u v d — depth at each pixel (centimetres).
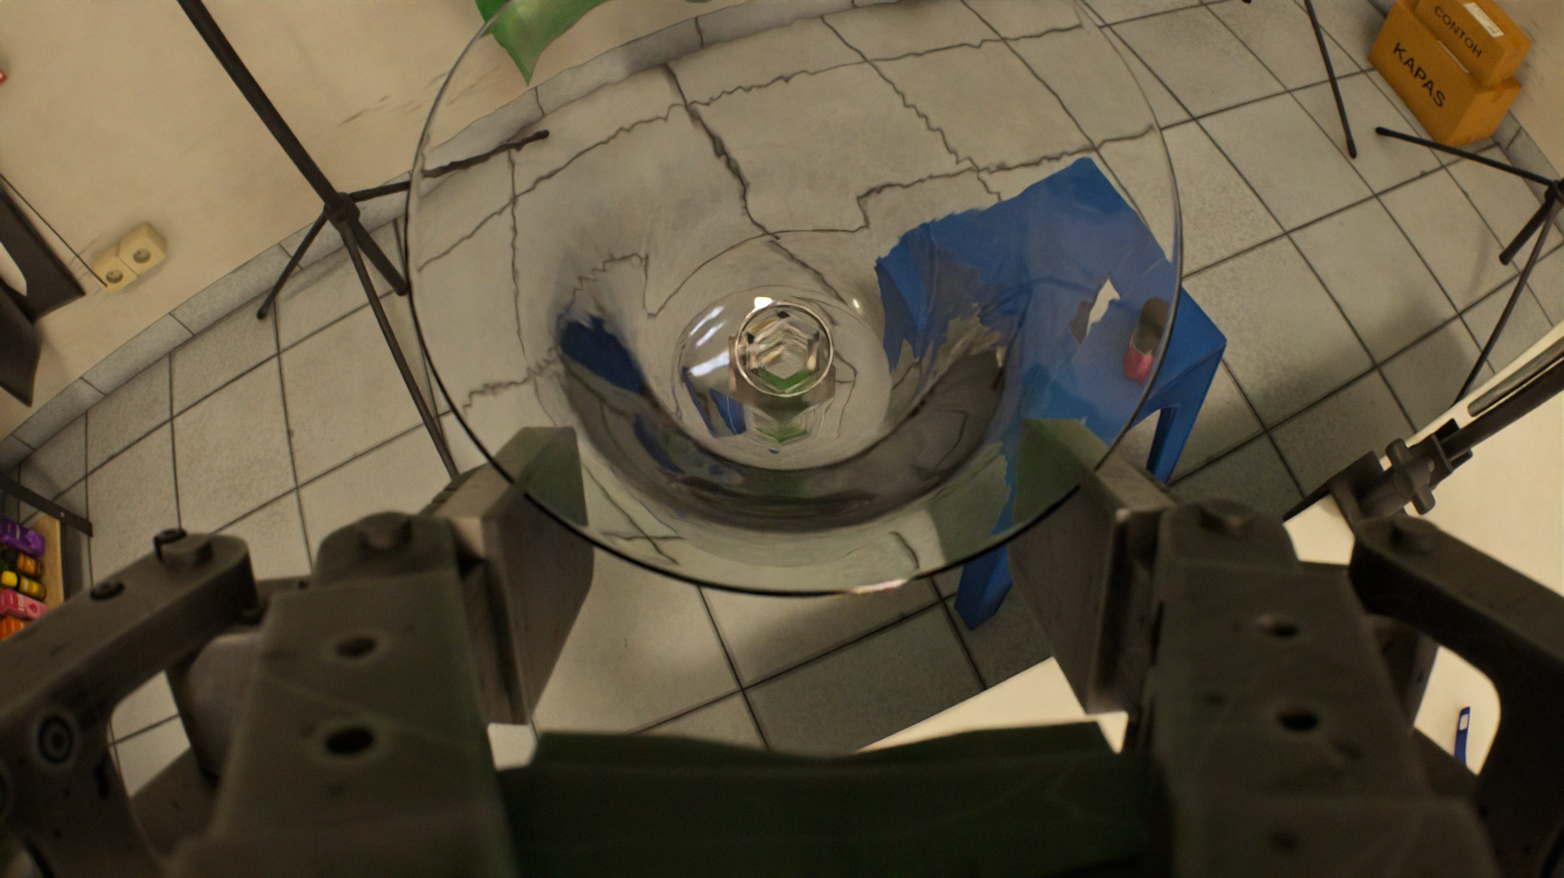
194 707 6.0
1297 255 136.8
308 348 147.0
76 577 134.5
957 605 119.0
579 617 124.5
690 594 124.5
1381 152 144.9
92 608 5.2
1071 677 8.7
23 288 113.6
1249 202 141.6
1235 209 141.2
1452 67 129.0
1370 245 136.6
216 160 121.1
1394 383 126.2
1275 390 127.8
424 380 141.5
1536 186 139.1
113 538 136.8
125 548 135.7
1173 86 153.1
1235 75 153.9
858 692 117.5
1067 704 44.5
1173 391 85.3
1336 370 128.1
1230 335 132.1
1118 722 43.8
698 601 124.0
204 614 5.8
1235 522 6.6
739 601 123.5
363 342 145.9
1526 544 43.8
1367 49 156.9
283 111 121.0
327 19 110.4
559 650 9.6
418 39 123.2
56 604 119.6
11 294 112.0
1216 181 143.7
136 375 150.8
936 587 121.9
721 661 120.6
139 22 89.5
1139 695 7.2
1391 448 38.0
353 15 112.4
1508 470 45.9
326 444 139.0
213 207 129.2
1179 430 99.7
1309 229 138.7
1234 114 149.7
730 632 122.0
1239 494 122.3
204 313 149.2
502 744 118.3
